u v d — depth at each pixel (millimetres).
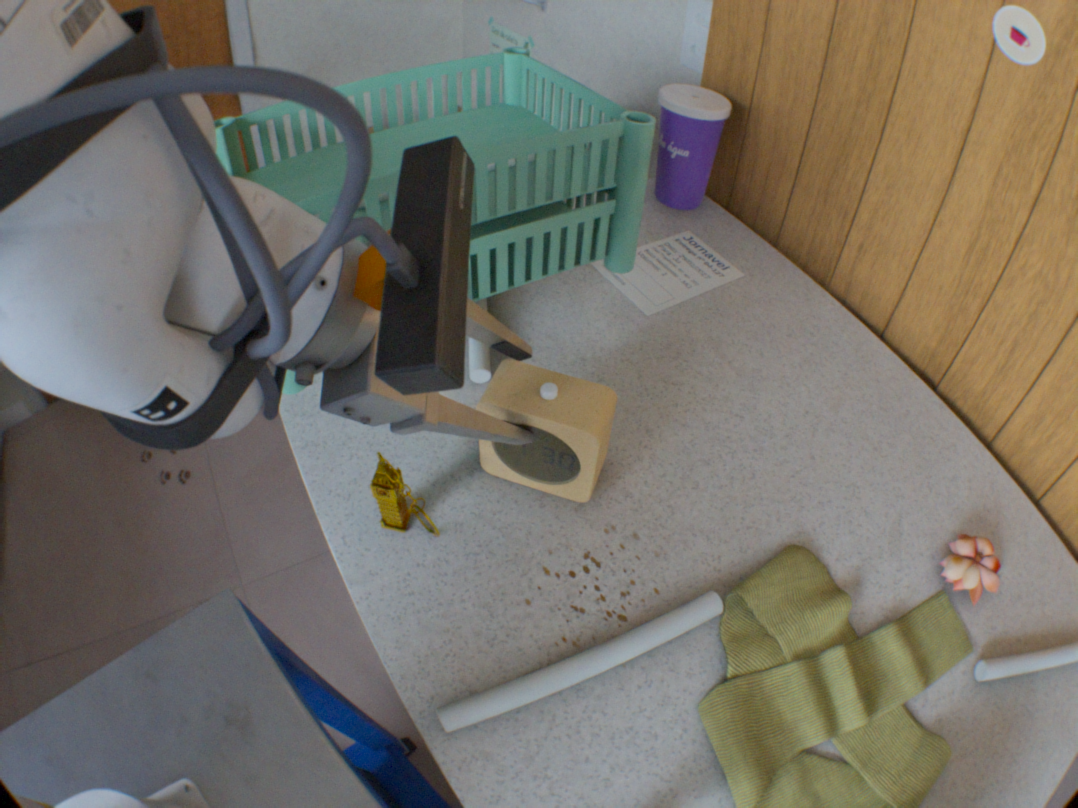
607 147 453
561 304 632
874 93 521
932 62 436
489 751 345
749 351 598
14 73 85
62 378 149
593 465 434
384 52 1383
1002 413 517
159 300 176
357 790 302
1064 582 406
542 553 448
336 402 313
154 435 208
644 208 765
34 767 246
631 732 357
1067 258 386
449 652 392
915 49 445
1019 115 374
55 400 1457
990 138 417
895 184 552
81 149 122
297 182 483
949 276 532
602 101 475
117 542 1182
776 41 602
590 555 448
